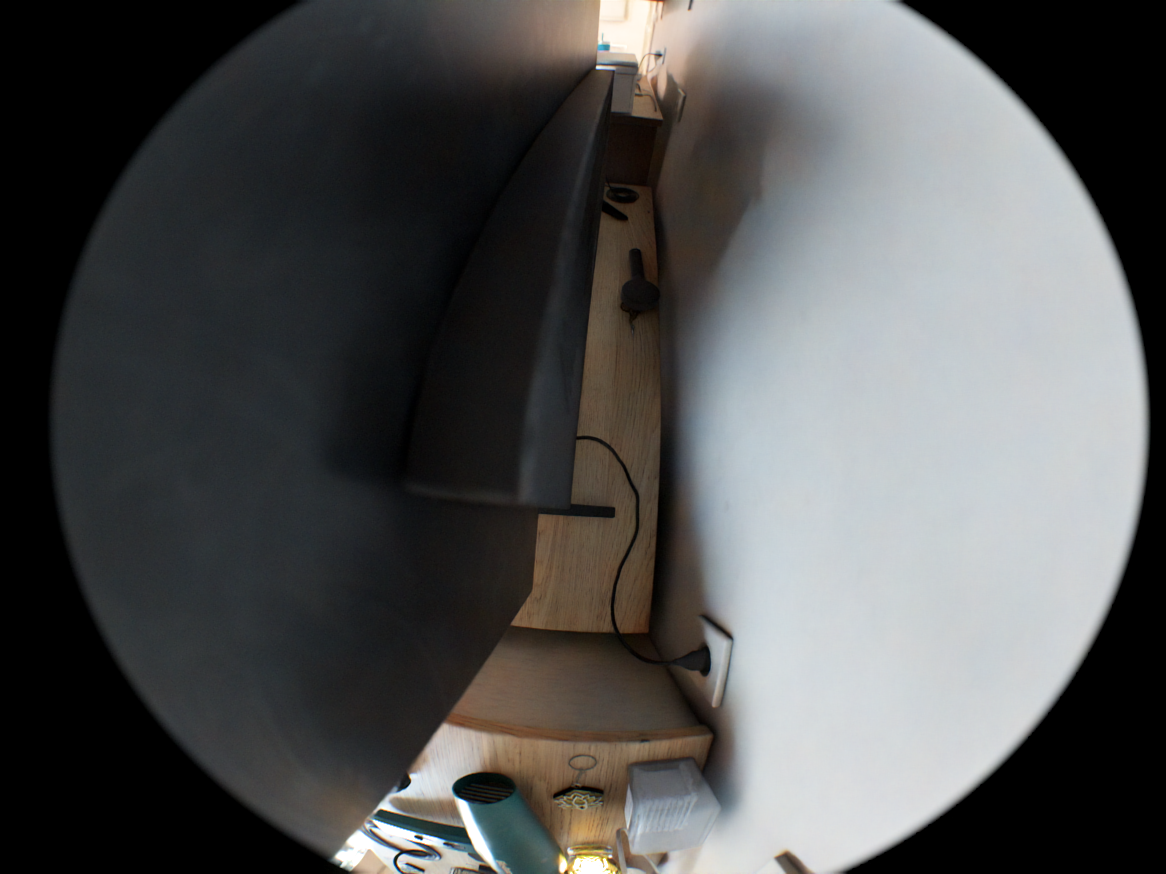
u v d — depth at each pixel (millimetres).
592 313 578
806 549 161
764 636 176
